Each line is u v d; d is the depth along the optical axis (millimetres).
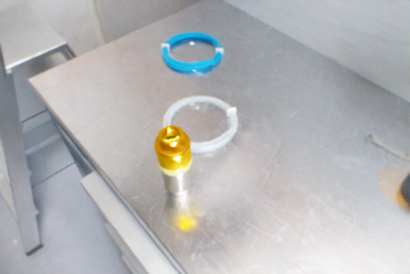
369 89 648
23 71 1529
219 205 497
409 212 484
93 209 1571
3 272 1395
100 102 640
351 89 649
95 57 729
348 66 690
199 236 467
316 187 513
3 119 1046
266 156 552
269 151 558
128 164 547
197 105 630
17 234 1500
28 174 1214
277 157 550
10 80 996
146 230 520
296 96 640
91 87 668
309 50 729
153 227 477
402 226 471
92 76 689
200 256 450
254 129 590
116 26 1513
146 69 700
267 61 708
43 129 1775
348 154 551
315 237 463
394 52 602
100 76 688
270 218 482
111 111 624
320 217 482
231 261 445
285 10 740
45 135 1805
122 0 1331
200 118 609
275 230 471
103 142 578
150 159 553
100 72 696
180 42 757
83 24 1588
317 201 498
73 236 1489
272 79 672
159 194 511
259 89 654
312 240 461
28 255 1428
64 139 765
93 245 1461
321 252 450
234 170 536
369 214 483
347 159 545
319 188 512
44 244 1468
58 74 695
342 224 475
